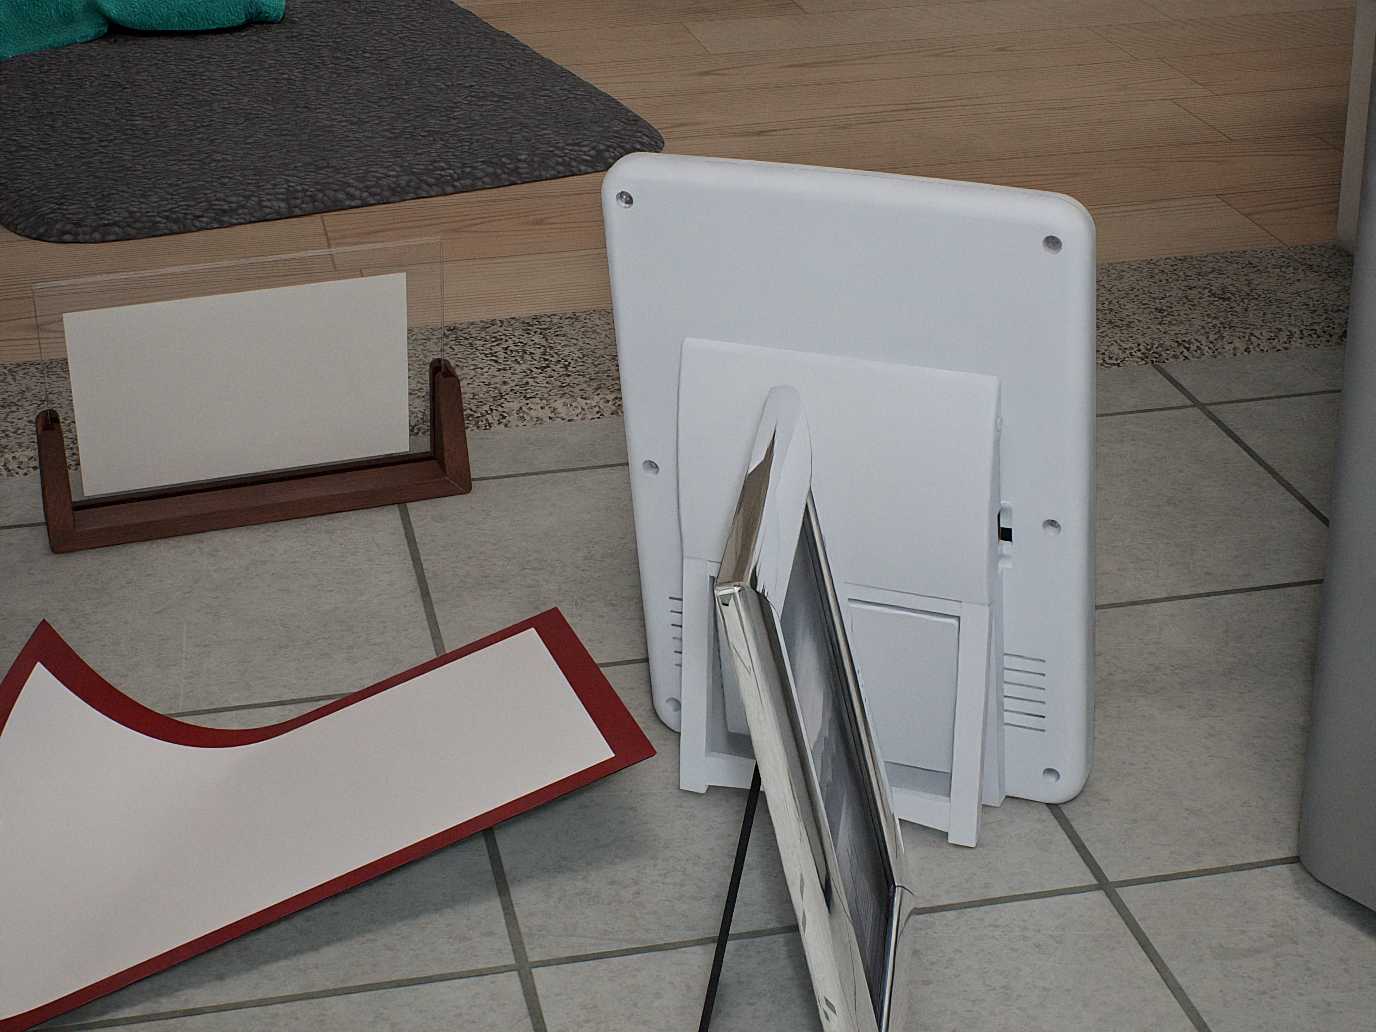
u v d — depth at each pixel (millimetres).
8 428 1224
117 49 1909
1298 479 1146
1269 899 829
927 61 1877
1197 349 1296
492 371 1281
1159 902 829
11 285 1444
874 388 816
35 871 851
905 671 859
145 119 1722
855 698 766
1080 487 814
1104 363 1284
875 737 779
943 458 812
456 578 1070
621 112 1722
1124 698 959
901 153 1652
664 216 820
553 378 1270
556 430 1221
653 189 816
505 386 1261
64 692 894
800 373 825
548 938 818
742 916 827
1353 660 771
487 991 791
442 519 1127
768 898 837
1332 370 1271
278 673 994
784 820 653
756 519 663
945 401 807
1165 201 1541
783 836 655
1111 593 1042
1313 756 800
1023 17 2001
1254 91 1776
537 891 844
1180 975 791
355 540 1108
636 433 872
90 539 1104
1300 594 1037
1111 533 1097
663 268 831
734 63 1885
